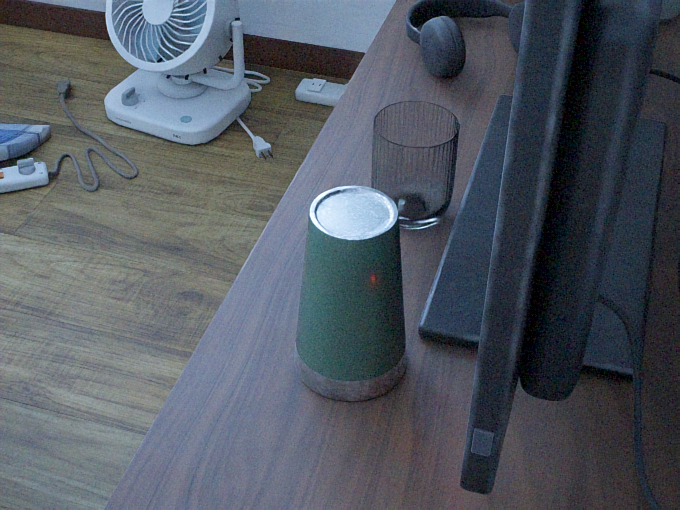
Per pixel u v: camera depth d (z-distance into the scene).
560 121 0.534
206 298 1.492
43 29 2.102
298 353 0.795
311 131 1.828
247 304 0.869
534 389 0.684
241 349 0.829
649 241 0.918
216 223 1.625
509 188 0.508
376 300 0.735
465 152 1.046
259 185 1.703
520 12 1.163
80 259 1.554
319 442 0.757
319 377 0.781
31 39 2.073
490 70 1.172
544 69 0.462
